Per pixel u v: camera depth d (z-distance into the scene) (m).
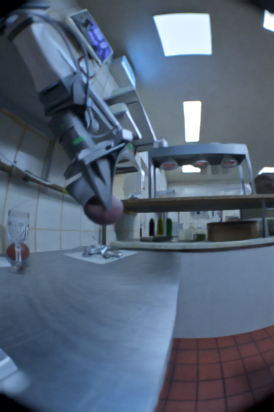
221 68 1.009
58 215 0.612
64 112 0.200
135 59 1.093
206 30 0.508
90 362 0.060
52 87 0.168
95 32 0.471
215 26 0.423
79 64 0.562
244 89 1.210
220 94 1.476
